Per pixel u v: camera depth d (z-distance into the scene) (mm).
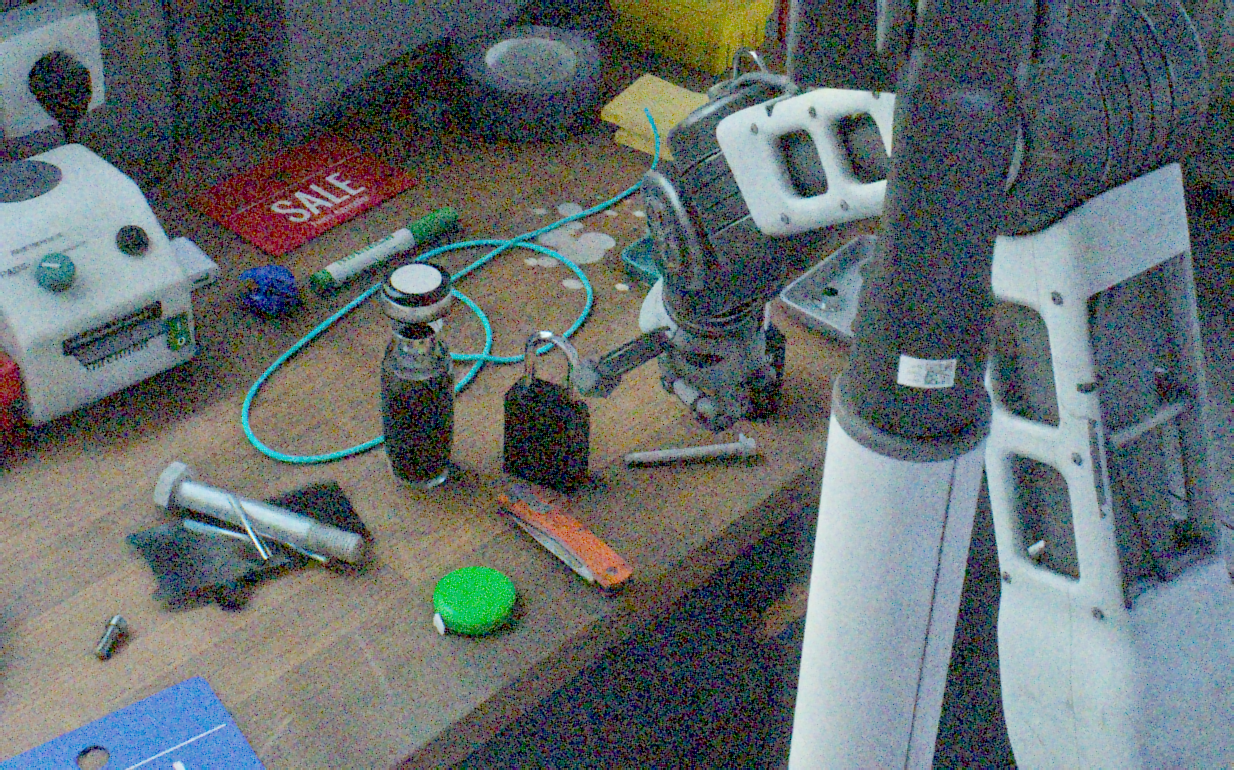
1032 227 805
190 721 1132
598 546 1267
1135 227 819
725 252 1000
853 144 915
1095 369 818
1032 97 651
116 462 1317
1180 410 861
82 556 1241
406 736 1139
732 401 1220
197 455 1329
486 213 1602
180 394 1381
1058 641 867
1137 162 811
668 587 1278
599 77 1737
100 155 1606
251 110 1696
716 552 1309
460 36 1788
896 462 632
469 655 1195
